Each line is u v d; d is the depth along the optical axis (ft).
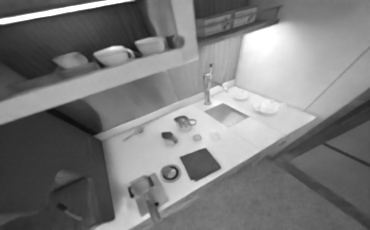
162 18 1.217
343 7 1.369
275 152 3.935
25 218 1.537
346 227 2.997
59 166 1.316
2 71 1.229
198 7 1.754
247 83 3.093
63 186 1.700
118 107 2.320
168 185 1.798
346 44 1.511
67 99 0.961
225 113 2.746
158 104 2.724
